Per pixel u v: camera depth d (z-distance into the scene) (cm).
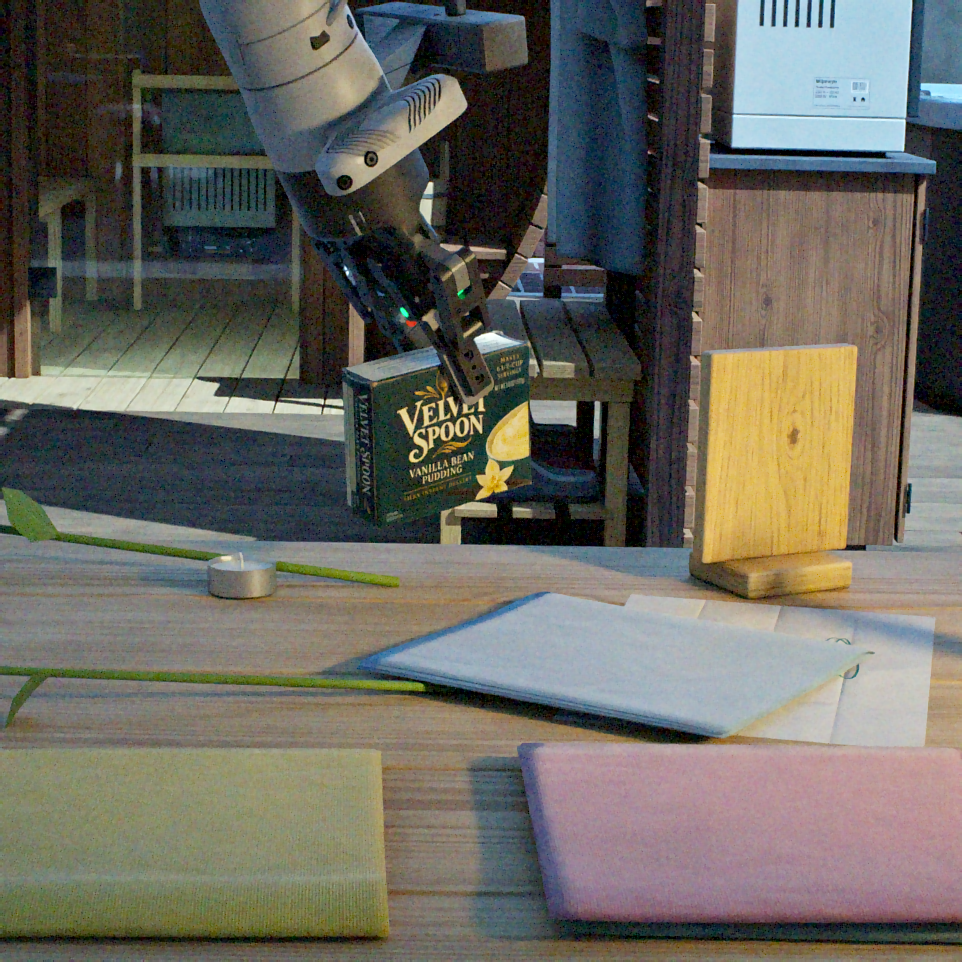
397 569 130.3
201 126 807.3
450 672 106.7
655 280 413.1
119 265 846.4
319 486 516.6
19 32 637.3
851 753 96.1
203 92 830.8
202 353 713.4
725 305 425.1
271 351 721.0
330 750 96.4
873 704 106.3
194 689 106.2
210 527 473.2
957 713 105.3
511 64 118.6
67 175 839.1
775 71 418.1
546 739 100.1
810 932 78.6
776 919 78.3
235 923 77.4
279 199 840.1
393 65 120.2
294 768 94.2
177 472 528.8
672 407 417.6
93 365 684.5
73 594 123.1
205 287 849.0
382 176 118.4
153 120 835.9
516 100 646.5
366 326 652.5
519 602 120.8
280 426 590.7
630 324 521.2
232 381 660.7
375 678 108.7
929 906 79.1
